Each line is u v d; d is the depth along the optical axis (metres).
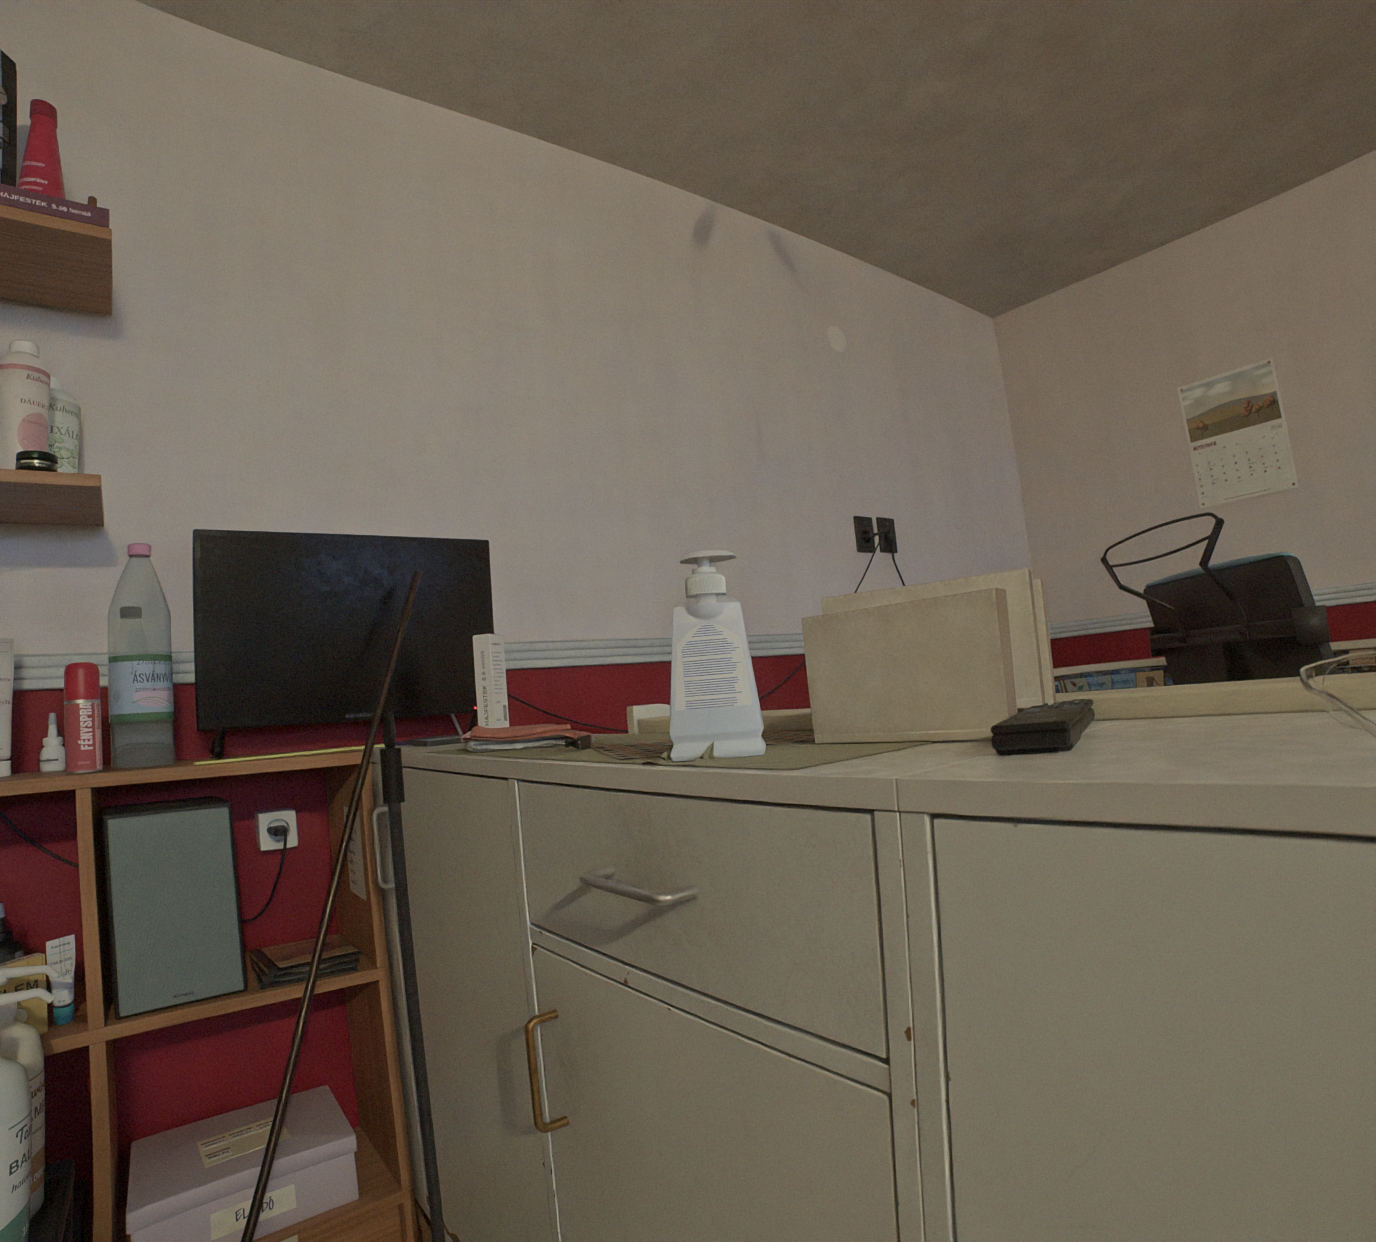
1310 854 0.260
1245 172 2.076
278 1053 1.270
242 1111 1.178
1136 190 2.154
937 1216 0.385
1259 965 0.272
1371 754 0.303
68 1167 0.870
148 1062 1.154
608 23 1.489
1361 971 0.247
